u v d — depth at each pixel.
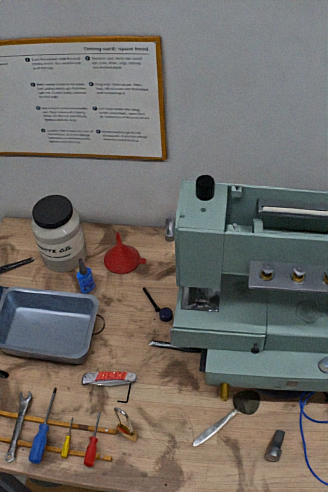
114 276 1.297
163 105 1.092
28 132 1.189
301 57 0.966
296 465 0.964
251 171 1.212
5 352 1.145
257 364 0.960
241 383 0.977
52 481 0.986
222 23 0.935
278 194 0.853
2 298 1.183
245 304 0.974
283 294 0.985
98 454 0.988
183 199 0.830
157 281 1.283
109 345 1.170
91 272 1.308
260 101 1.061
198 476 0.963
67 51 1.011
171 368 1.127
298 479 0.944
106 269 1.312
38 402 1.078
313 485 0.932
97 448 1.008
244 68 1.006
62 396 1.088
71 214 1.218
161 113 1.107
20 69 1.054
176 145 1.183
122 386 1.102
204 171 1.232
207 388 1.092
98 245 1.364
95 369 1.130
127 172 1.266
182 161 1.217
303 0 0.871
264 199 0.863
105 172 1.274
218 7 0.910
